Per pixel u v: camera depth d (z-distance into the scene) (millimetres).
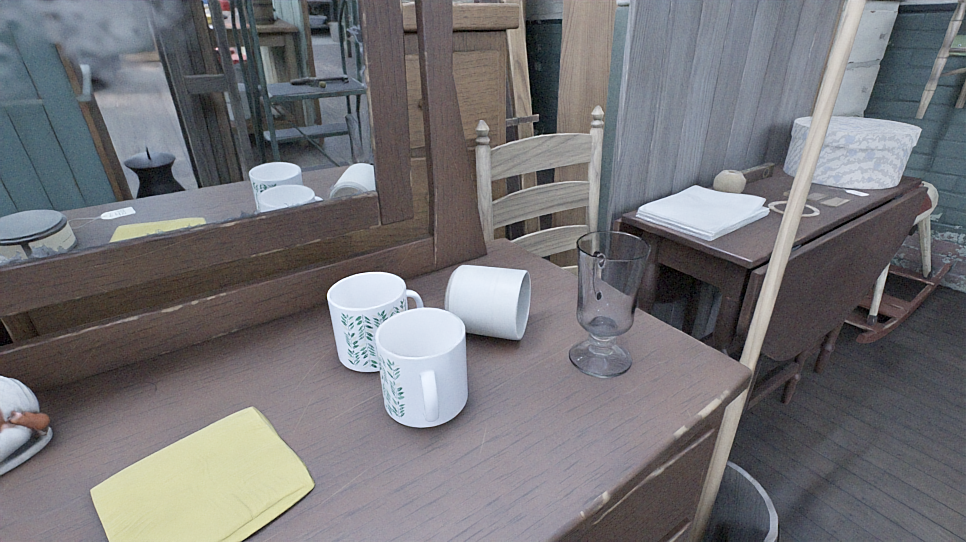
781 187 1385
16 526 381
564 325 624
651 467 434
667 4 1112
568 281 731
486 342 593
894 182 1362
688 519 607
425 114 674
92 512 391
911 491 1314
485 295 556
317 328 628
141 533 368
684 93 1267
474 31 1010
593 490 401
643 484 466
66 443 458
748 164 1596
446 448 444
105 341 542
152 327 565
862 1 824
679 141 1336
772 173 1481
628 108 1166
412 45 941
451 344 509
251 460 430
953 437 1481
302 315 658
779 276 873
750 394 1357
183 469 423
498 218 1064
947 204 2225
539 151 1070
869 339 1807
